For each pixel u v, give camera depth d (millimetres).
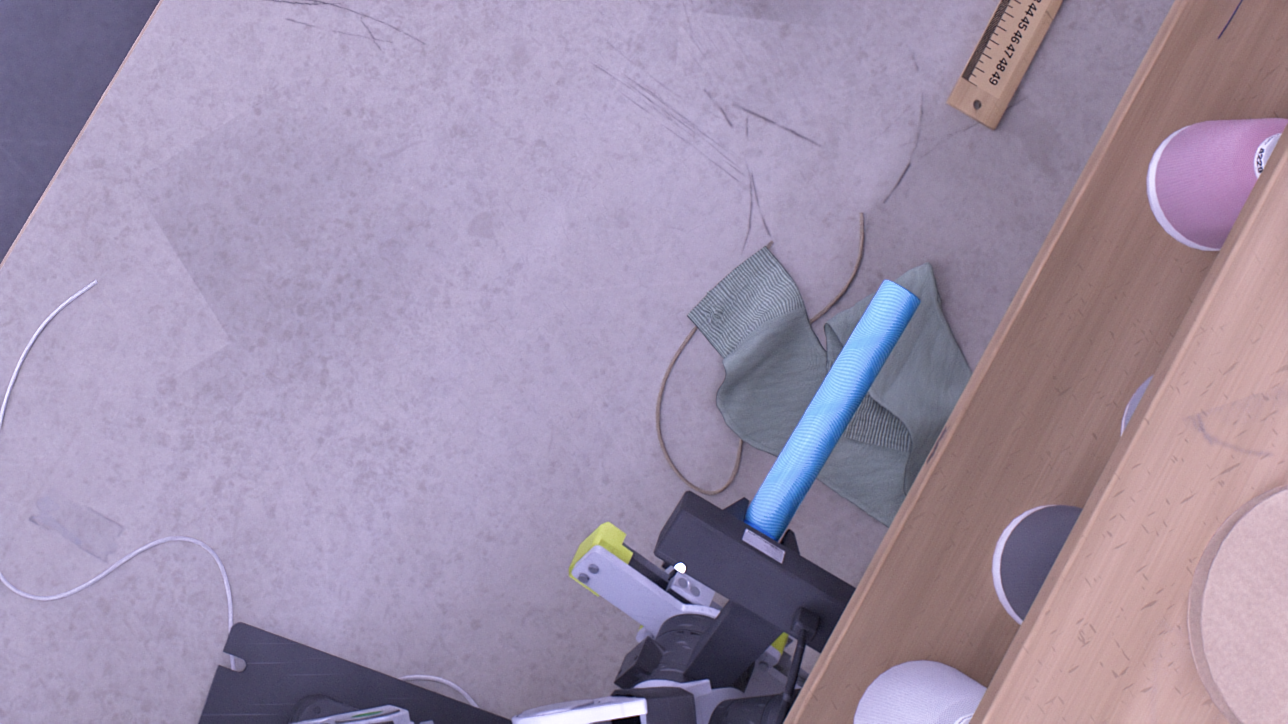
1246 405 1314
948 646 1570
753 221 2041
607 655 1993
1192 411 1311
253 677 1964
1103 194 1610
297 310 2010
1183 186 1571
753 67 2056
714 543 1649
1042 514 1558
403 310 2015
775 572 1645
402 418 2005
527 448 2008
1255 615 1285
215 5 2035
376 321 2013
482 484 2003
